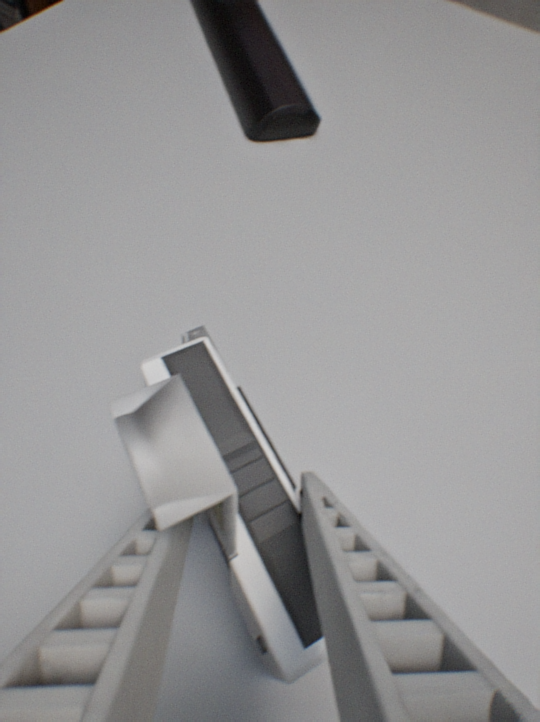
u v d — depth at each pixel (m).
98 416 0.217
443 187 0.314
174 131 0.319
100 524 0.195
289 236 0.281
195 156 0.309
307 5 0.417
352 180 0.310
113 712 0.056
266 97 0.306
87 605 0.076
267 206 0.292
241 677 0.173
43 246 0.262
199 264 0.265
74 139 0.307
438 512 0.209
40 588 0.182
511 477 0.219
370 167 0.318
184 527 0.118
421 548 0.201
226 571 0.190
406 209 0.301
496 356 0.252
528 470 0.222
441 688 0.059
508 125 0.354
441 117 0.352
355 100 0.354
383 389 0.236
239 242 0.276
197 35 0.379
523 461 0.224
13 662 0.062
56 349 0.232
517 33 0.424
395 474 0.215
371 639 0.067
